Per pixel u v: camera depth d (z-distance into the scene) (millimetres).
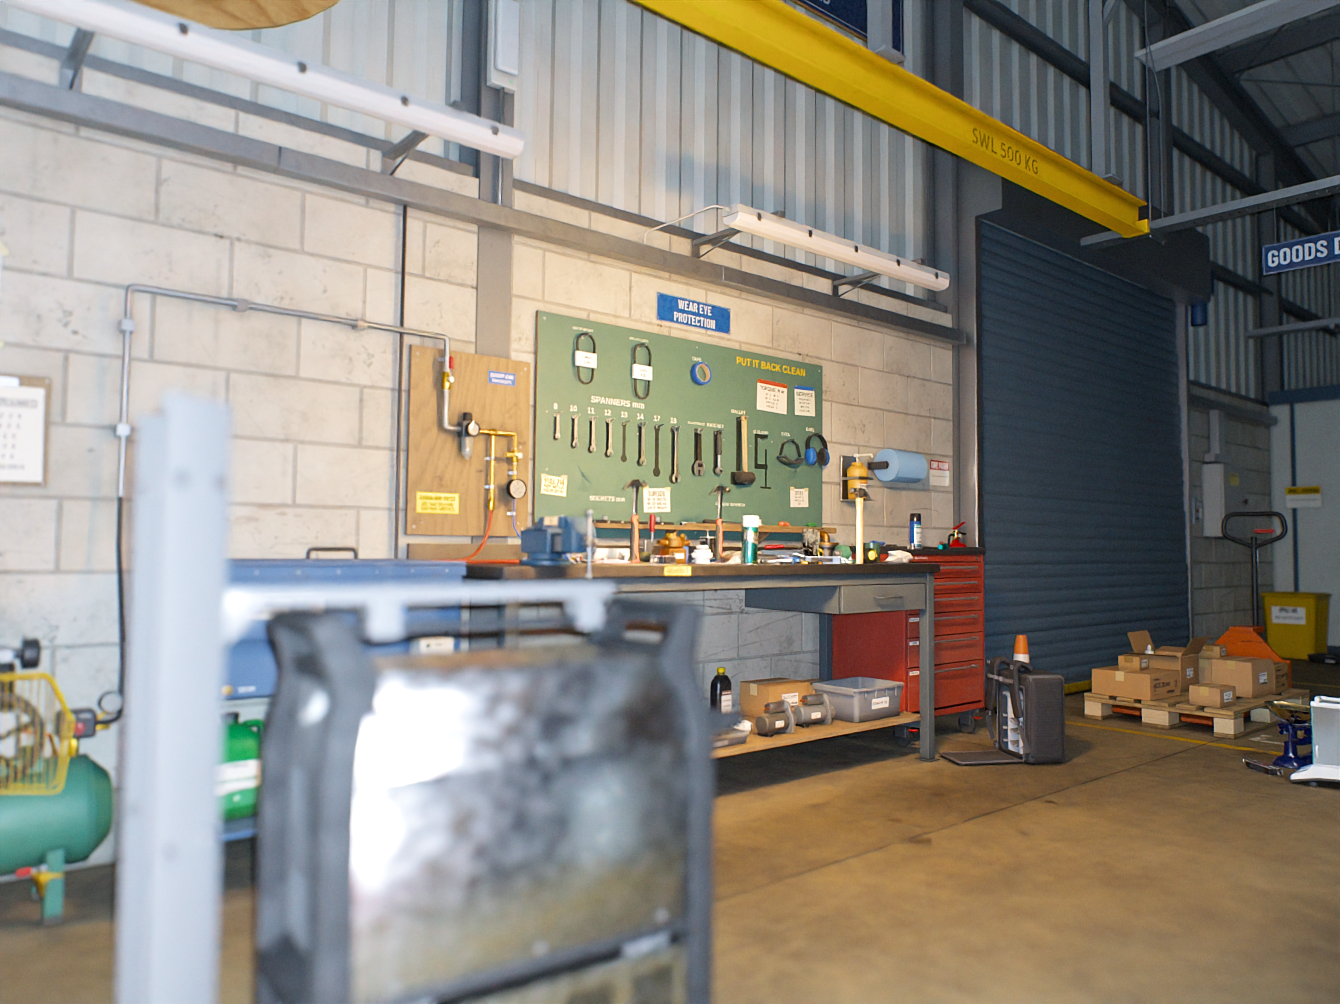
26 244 2758
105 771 2549
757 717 3891
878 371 5339
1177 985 2109
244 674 2600
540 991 1380
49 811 2376
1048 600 6291
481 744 1348
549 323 3900
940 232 6004
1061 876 2817
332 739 1227
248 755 2711
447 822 1308
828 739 4800
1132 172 7962
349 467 3360
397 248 3504
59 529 2791
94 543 2845
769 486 4705
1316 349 10977
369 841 1244
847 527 5115
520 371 3804
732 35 2859
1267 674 5481
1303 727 4388
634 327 4214
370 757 1256
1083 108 7451
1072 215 6246
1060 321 6620
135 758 1330
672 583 3400
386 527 3441
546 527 3116
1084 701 6111
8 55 2742
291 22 3279
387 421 3457
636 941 1480
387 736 1276
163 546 1135
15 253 2739
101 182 2888
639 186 4509
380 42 3680
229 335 3114
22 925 2373
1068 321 6693
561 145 4249
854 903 2591
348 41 3626
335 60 3590
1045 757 4282
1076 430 6691
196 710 1184
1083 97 7456
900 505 5425
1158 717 5191
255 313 3170
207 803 1200
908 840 3158
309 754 1389
